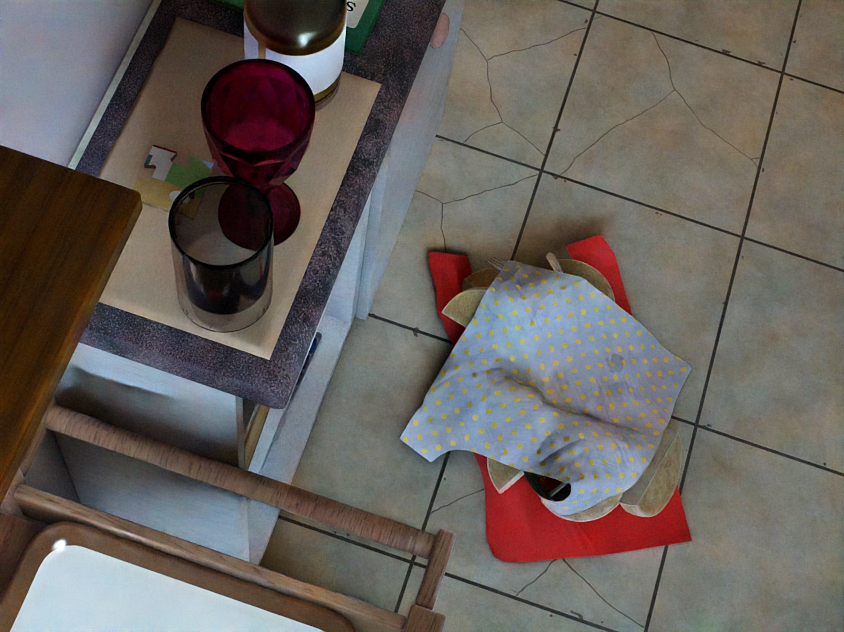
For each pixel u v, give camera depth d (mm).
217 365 1153
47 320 680
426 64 1662
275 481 1192
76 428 1191
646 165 2241
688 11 2385
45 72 1096
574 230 2175
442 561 1170
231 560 1156
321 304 1199
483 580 1921
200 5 1306
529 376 2018
